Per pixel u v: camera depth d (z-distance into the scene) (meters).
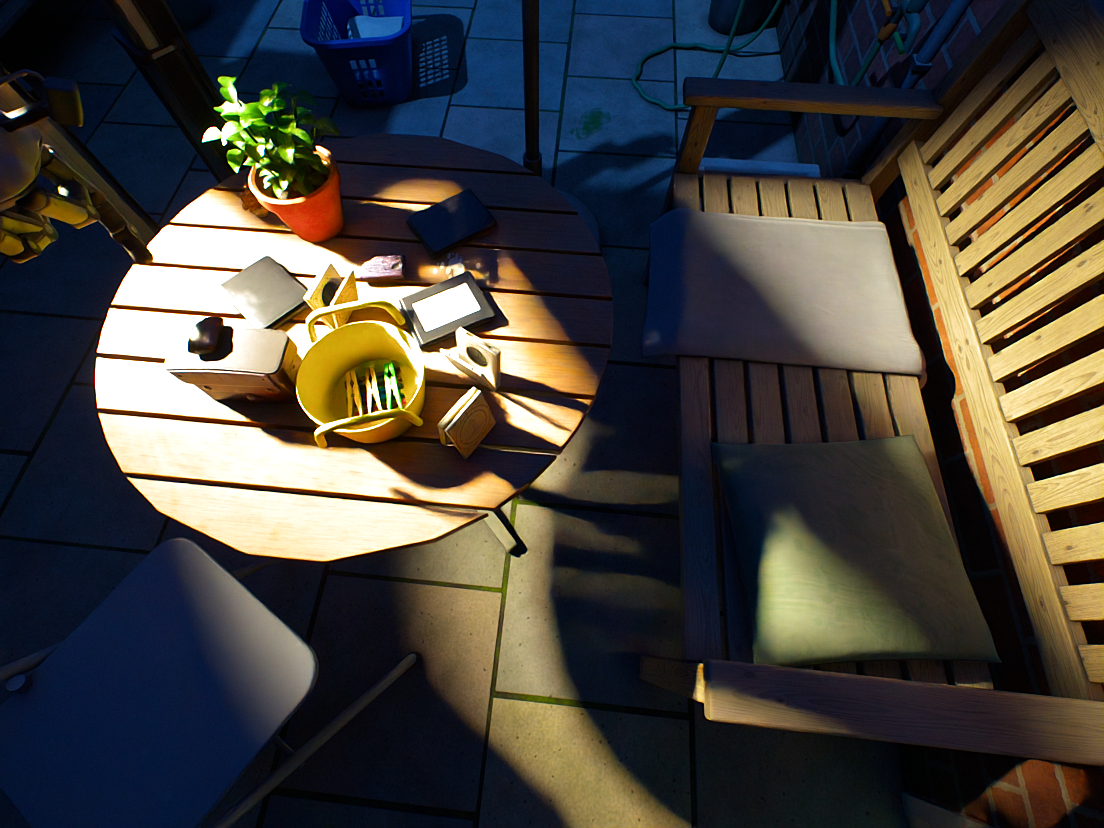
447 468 0.612
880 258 1.098
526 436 0.629
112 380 0.667
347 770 1.082
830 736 1.101
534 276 0.734
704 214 1.158
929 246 1.014
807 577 0.741
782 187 1.202
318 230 0.737
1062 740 0.569
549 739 1.103
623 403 1.443
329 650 1.180
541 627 1.197
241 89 2.051
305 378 0.599
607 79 2.061
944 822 0.942
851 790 1.061
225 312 0.712
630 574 1.246
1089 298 0.780
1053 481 0.733
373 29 2.046
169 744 0.719
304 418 0.642
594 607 1.215
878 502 0.786
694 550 0.849
